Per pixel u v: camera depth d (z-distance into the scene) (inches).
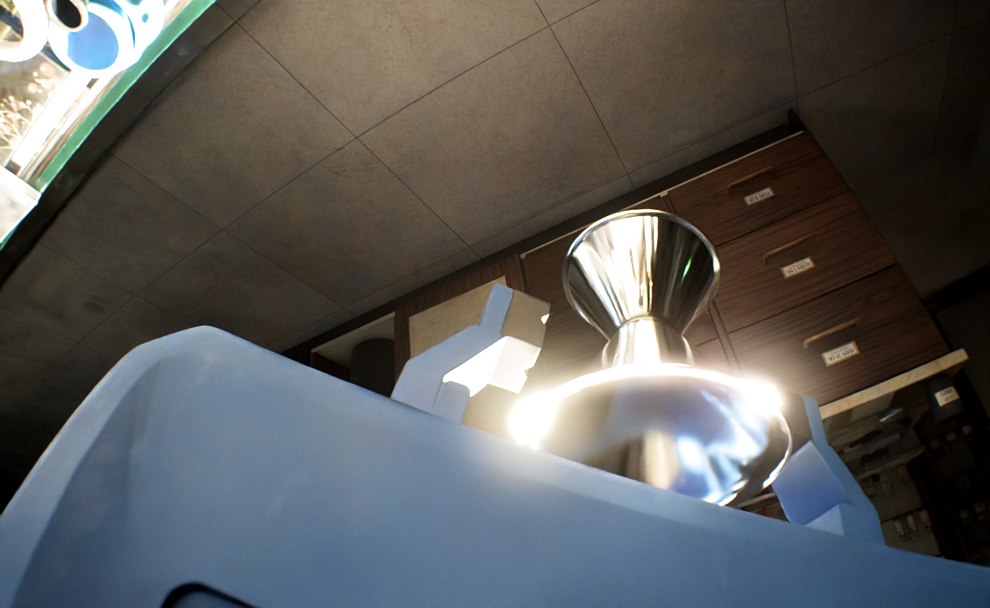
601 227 5.87
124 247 62.03
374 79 49.06
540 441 4.69
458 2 43.64
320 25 43.40
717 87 54.26
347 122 52.77
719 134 60.13
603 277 5.70
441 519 2.75
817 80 54.06
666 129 58.80
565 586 2.64
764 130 60.13
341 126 53.06
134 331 78.06
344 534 2.54
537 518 2.90
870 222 45.90
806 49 50.44
